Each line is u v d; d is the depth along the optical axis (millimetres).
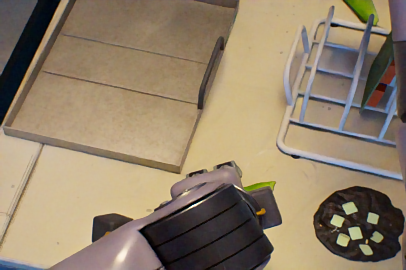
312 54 880
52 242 746
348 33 898
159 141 810
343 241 745
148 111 831
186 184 581
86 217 762
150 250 475
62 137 811
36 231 753
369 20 797
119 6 914
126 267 467
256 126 824
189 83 853
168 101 839
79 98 839
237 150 807
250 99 844
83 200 772
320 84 856
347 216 760
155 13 909
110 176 788
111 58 870
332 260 740
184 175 790
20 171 789
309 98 846
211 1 913
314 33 885
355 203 768
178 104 837
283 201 775
